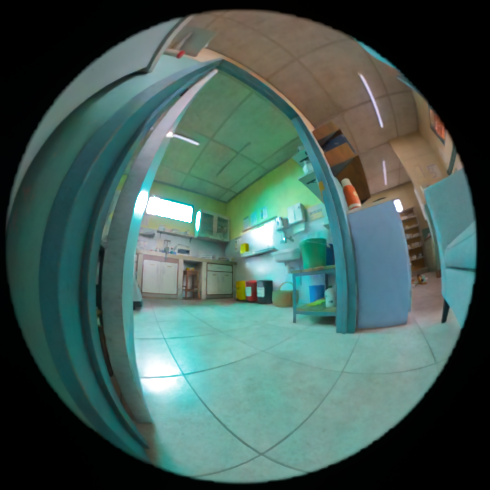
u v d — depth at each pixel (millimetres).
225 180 3456
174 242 3260
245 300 2501
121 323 161
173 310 1503
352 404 121
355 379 217
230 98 1399
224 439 98
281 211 2685
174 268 2656
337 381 249
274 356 530
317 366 378
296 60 619
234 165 2940
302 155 1252
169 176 3103
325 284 1624
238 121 1844
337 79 708
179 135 1967
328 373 311
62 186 51
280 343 675
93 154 73
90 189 87
